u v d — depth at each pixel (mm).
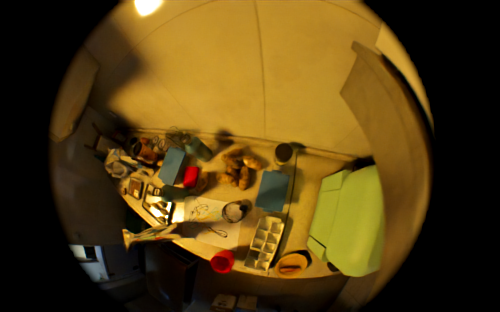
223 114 389
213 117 420
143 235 260
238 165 480
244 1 68
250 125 419
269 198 401
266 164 500
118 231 777
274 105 292
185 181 514
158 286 555
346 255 120
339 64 119
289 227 394
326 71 148
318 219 332
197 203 493
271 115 336
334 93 184
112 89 264
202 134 553
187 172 527
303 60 149
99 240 408
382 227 84
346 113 216
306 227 378
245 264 353
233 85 258
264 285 810
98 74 148
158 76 238
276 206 387
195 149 431
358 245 108
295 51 138
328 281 610
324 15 52
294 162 480
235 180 470
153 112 452
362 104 104
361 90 100
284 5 63
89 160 509
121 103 384
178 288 565
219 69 216
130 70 194
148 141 654
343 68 122
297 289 687
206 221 457
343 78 140
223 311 470
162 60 186
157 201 527
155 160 617
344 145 346
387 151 60
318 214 347
